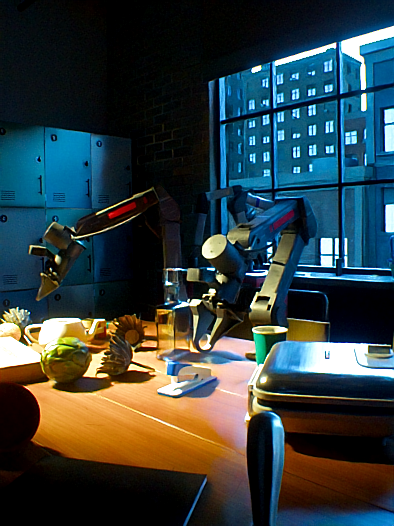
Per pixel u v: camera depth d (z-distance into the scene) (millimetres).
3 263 3250
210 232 3550
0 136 3208
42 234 3449
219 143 3550
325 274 2847
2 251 3243
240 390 947
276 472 226
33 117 3914
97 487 562
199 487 561
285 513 519
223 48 3339
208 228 3562
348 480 585
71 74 4146
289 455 661
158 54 3876
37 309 3435
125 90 4221
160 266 3972
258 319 1158
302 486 576
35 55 3903
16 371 1000
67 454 672
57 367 965
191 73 3625
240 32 3223
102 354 1247
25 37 3834
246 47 3193
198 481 575
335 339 2690
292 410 678
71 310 3630
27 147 3348
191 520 510
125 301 3983
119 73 4264
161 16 3837
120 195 3921
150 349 1297
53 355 967
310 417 671
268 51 3066
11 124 3259
